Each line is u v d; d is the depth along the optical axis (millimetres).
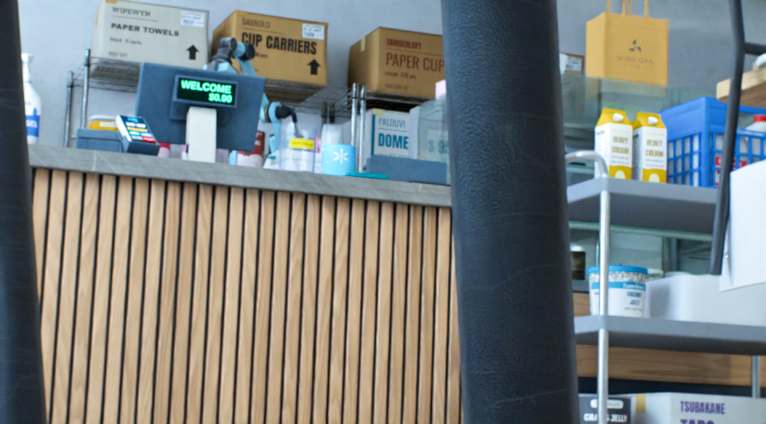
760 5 8250
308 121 7238
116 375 3944
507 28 271
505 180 270
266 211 4148
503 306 270
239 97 4635
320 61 6849
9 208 530
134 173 3995
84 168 3950
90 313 3956
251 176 4107
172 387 3998
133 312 3982
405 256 4274
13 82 543
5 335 520
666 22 4842
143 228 4022
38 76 6813
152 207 4038
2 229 528
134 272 3998
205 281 4062
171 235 4046
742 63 2262
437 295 4294
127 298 3996
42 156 3916
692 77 8034
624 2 4814
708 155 4046
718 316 4020
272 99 7107
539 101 272
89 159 3958
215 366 4040
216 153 6644
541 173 272
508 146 270
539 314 270
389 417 4195
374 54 6963
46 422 524
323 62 6854
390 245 4263
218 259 4082
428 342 4263
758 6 8245
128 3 6573
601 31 4798
